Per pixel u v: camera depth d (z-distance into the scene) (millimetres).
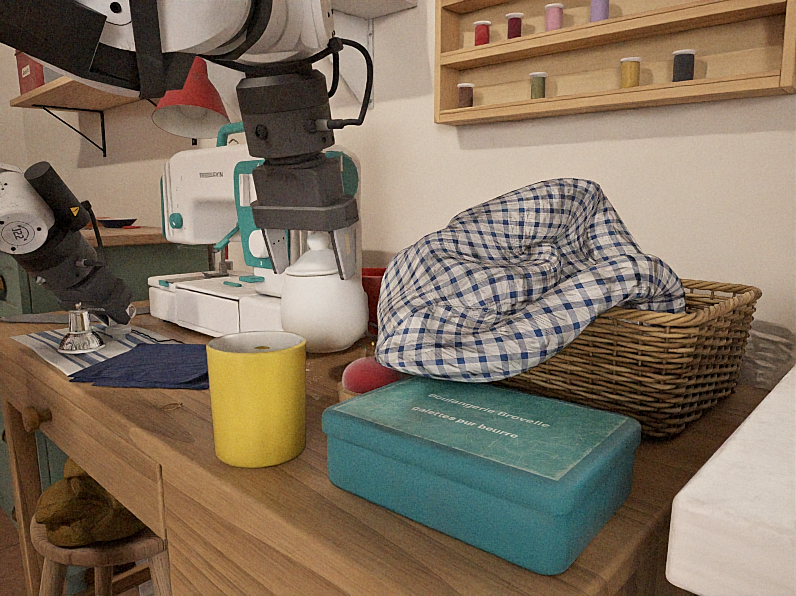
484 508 345
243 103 552
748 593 150
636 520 387
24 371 833
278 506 405
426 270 532
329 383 677
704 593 158
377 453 392
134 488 587
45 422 788
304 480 443
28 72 1698
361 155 1110
